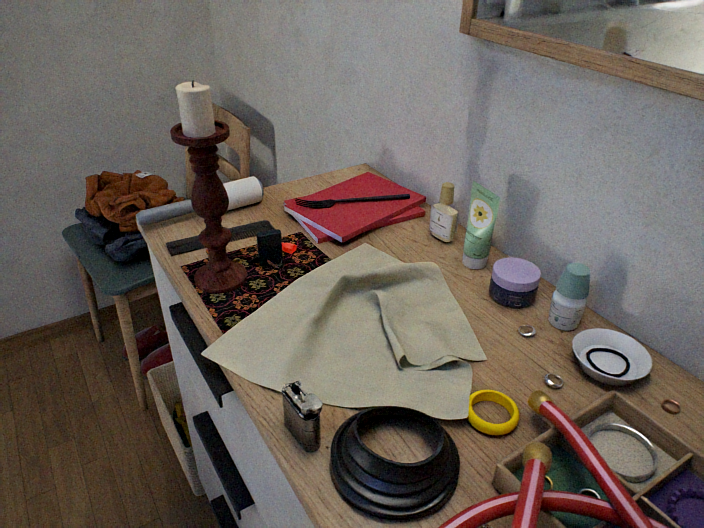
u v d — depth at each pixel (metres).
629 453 0.570
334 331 0.728
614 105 0.666
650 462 0.561
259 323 0.739
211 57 1.801
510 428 0.590
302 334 0.688
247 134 1.518
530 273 0.771
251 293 0.796
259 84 1.560
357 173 1.141
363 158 1.193
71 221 1.816
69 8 1.537
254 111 1.650
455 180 0.954
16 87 1.559
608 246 0.729
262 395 0.637
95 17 1.579
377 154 1.142
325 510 0.520
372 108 1.109
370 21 1.033
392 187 1.042
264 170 1.717
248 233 0.933
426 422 0.574
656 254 0.674
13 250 1.764
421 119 0.986
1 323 1.856
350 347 0.703
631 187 0.677
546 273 0.835
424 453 0.574
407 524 0.510
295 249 0.892
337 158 1.293
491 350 0.705
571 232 0.774
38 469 1.530
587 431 0.592
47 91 1.604
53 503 1.447
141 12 1.634
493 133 0.847
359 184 1.050
